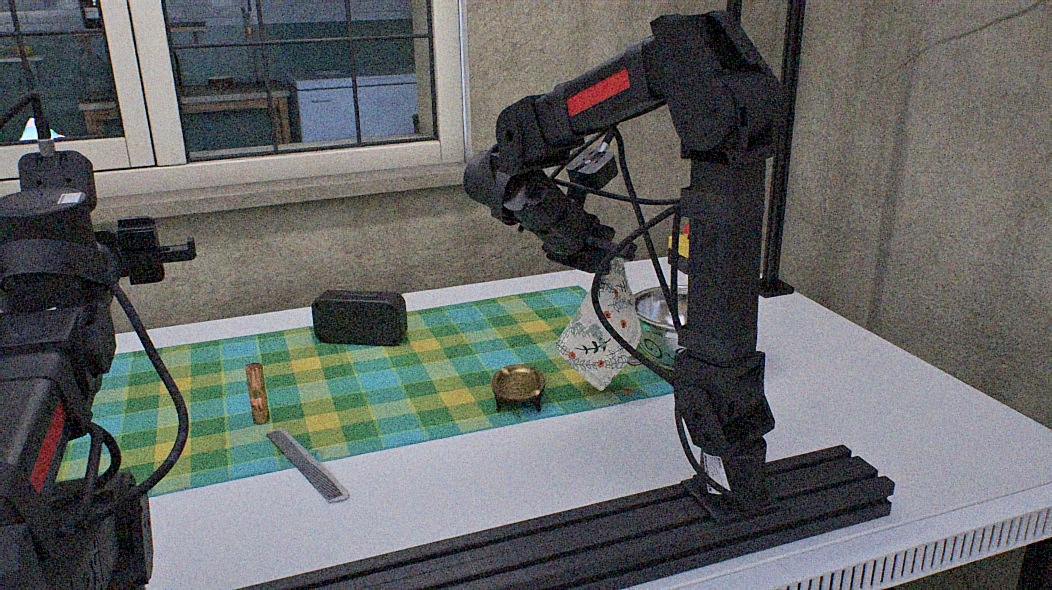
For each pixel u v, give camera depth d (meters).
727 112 0.673
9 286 0.578
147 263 0.726
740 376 0.788
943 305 1.409
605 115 0.796
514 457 0.980
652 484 0.926
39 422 0.464
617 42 1.567
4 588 0.358
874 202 1.517
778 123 0.721
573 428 1.039
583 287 1.485
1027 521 0.884
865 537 0.842
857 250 1.574
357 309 1.247
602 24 1.544
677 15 0.706
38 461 0.456
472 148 1.526
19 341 0.528
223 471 0.958
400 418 1.065
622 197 0.968
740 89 0.688
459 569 0.740
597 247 0.987
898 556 0.829
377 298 1.247
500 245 1.612
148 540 0.643
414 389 1.137
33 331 0.548
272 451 0.996
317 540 0.843
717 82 0.680
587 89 0.804
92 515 0.460
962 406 1.078
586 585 0.755
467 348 1.255
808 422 1.045
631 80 0.758
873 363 1.194
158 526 0.867
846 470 0.875
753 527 0.803
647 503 0.832
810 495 0.835
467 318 1.360
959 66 1.312
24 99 0.619
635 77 0.753
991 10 1.247
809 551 0.825
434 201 1.532
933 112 1.370
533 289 1.479
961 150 1.331
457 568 0.741
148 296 1.394
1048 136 1.195
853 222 1.573
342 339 1.269
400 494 0.914
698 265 0.754
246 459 0.981
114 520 0.602
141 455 0.992
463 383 1.151
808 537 0.838
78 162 0.652
